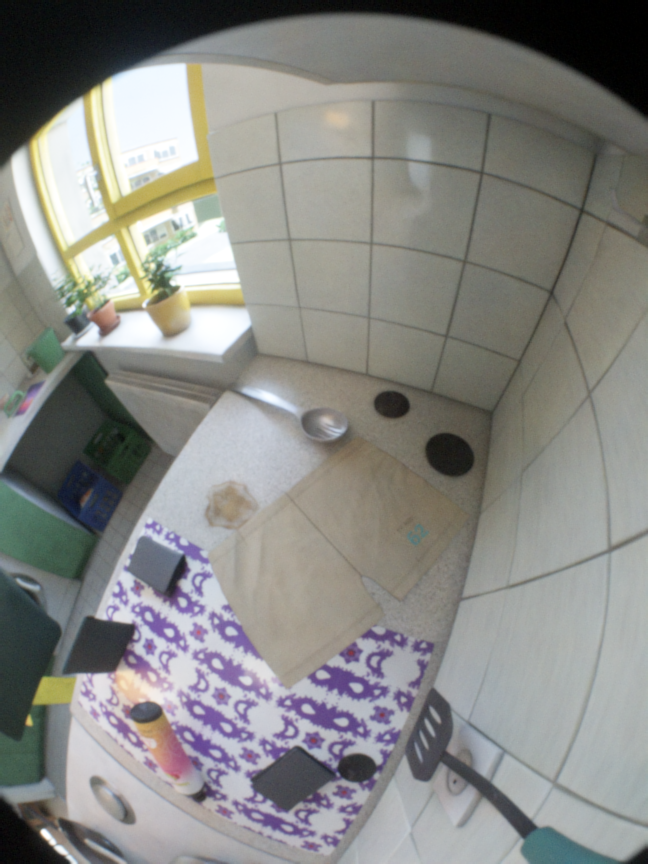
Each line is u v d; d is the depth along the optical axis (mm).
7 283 433
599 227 142
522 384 402
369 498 482
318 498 483
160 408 958
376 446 532
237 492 492
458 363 503
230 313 635
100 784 182
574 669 116
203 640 371
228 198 312
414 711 324
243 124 171
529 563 237
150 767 241
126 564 423
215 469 516
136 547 422
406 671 353
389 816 190
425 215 285
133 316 718
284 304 517
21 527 742
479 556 391
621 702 67
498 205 228
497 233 267
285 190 293
